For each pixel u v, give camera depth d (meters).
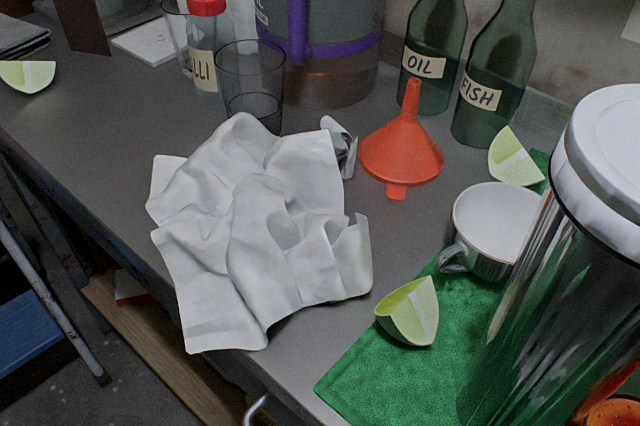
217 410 0.975
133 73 0.700
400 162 0.545
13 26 0.734
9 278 1.436
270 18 0.574
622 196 0.170
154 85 0.680
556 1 0.541
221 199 0.495
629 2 0.493
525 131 0.630
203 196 0.514
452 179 0.564
